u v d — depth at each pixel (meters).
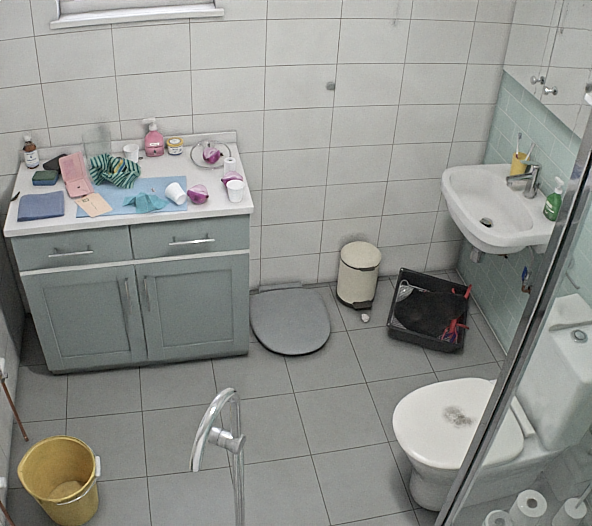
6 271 2.752
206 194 2.326
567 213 1.003
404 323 3.077
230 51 2.455
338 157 2.886
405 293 3.289
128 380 2.781
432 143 2.943
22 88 2.343
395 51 2.602
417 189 3.099
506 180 2.489
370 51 2.580
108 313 2.558
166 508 2.308
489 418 1.345
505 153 2.845
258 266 3.194
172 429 2.596
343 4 2.423
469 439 2.077
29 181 2.421
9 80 2.308
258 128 2.706
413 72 2.684
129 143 2.601
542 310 1.119
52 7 2.171
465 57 2.683
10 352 2.670
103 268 2.401
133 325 2.618
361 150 2.888
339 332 3.086
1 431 2.353
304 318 3.078
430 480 2.160
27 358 2.832
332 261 3.279
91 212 2.268
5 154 2.503
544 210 2.449
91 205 2.302
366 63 2.613
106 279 2.437
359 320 3.157
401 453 2.563
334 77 2.625
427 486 2.238
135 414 2.641
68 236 2.273
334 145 2.841
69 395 2.689
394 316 3.108
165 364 2.868
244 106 2.625
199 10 2.302
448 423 2.127
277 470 2.475
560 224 1.026
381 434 2.634
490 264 3.108
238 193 2.337
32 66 2.297
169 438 2.560
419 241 3.320
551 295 1.086
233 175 2.416
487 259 3.134
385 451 2.568
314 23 2.452
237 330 2.765
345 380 2.856
